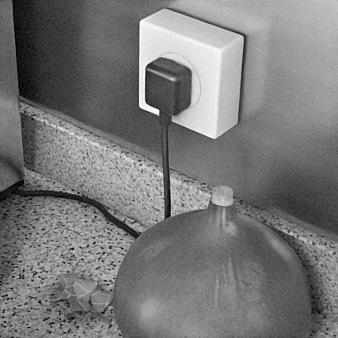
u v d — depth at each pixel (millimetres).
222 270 738
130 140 954
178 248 755
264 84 821
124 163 956
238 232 757
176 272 742
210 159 898
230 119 841
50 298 886
